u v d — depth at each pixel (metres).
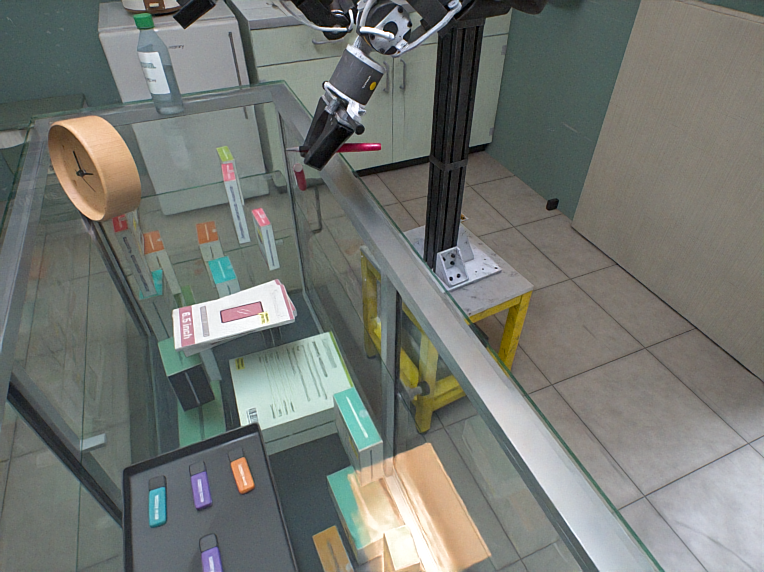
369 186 2.524
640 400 1.541
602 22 1.840
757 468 1.371
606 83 1.897
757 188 1.437
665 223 1.762
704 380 1.598
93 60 2.218
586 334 1.751
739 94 1.415
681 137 1.617
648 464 1.381
